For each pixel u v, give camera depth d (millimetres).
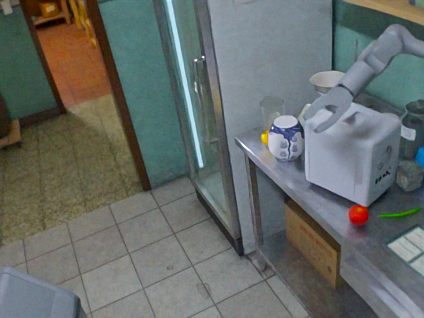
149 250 2568
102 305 2284
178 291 2289
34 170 3497
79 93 4662
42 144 3838
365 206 1350
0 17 3625
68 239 2752
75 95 4633
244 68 1797
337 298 1887
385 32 1044
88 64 5373
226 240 2544
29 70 3957
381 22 1636
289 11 1759
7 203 3172
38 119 4208
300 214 1985
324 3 1813
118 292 2342
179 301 2236
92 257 2589
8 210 3099
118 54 2503
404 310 1105
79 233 2784
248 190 2020
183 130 2496
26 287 1414
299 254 2123
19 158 3693
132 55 2542
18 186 3338
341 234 1294
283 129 1530
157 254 2532
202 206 2827
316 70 1971
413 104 1451
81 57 5632
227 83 1796
